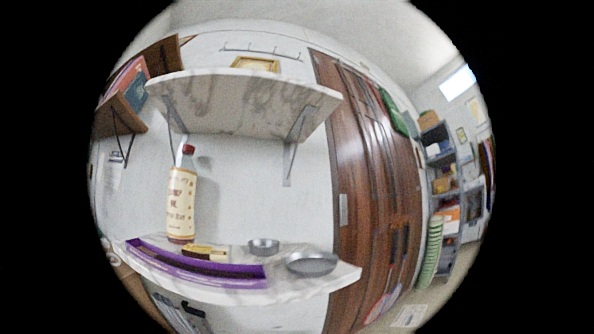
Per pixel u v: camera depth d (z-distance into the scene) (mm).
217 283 84
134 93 125
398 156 589
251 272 127
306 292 98
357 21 690
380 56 1163
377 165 454
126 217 125
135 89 121
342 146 440
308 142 394
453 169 821
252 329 155
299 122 274
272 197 315
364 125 499
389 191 480
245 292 87
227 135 318
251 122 273
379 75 1110
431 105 1206
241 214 280
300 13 731
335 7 552
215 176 282
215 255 150
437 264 355
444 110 922
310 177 364
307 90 188
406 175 589
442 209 579
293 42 626
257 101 210
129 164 171
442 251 378
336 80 586
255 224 284
